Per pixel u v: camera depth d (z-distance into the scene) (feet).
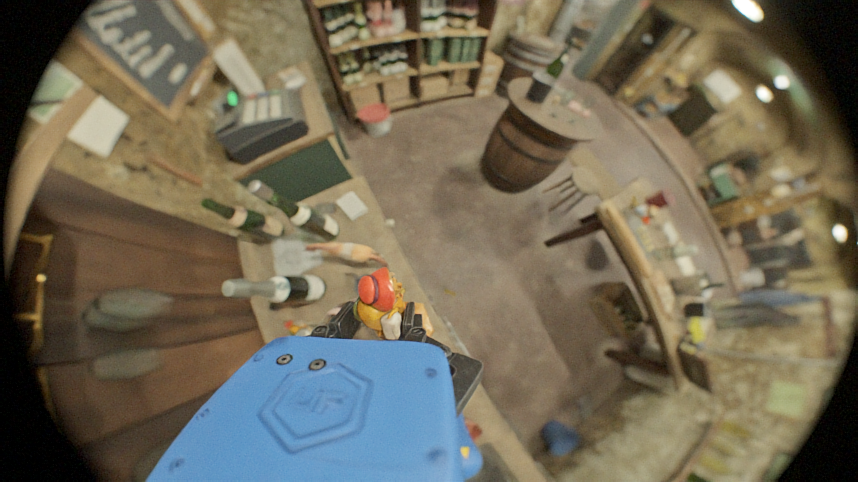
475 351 4.374
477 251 5.177
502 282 4.967
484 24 4.229
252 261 1.810
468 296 4.792
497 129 4.069
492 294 4.851
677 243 3.040
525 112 2.951
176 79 1.026
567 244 5.468
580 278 5.161
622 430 2.648
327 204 2.089
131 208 0.633
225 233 1.702
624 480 1.410
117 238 0.497
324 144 2.656
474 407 1.549
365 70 4.903
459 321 4.584
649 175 7.155
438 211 5.449
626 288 4.402
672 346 2.289
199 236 1.309
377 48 4.453
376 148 6.000
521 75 5.877
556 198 5.957
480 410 1.540
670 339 2.335
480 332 4.532
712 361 2.329
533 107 3.023
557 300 4.911
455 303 4.716
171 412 0.393
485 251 5.194
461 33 4.171
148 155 0.809
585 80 9.516
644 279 2.681
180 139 1.235
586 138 2.925
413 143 6.169
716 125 6.895
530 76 5.807
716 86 5.257
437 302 4.692
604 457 2.236
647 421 2.408
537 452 3.400
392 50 4.182
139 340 0.454
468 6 3.693
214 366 0.891
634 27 4.907
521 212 5.661
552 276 5.118
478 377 0.279
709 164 8.163
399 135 6.247
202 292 1.133
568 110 3.158
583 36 11.898
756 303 1.969
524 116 3.018
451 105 6.995
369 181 5.588
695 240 6.301
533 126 3.243
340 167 3.334
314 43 3.459
